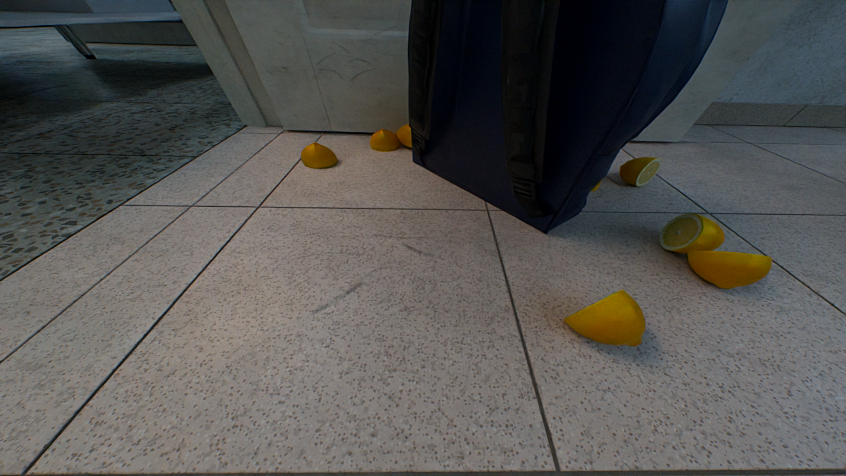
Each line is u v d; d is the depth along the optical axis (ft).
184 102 2.662
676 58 0.678
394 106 1.903
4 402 0.660
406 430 0.635
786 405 0.695
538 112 0.811
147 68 3.954
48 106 2.465
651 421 0.660
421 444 0.615
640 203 1.424
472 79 1.049
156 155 1.738
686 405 0.689
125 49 5.423
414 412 0.663
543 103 0.784
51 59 4.349
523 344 0.812
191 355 0.758
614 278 1.015
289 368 0.737
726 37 1.526
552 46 0.678
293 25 1.536
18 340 0.780
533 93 0.779
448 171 1.493
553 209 1.102
